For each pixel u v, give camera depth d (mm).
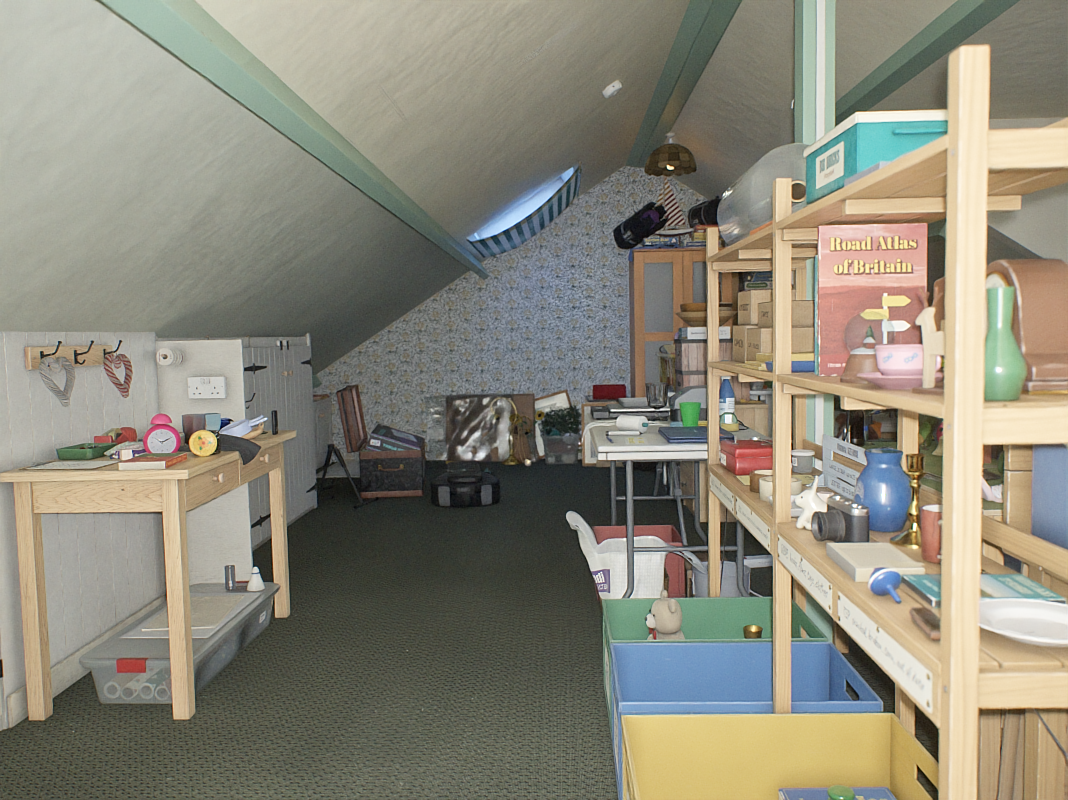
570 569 4169
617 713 2142
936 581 1383
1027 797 1513
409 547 4673
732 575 3286
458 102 3216
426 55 2617
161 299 3210
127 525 3294
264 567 4324
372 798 2133
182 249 2865
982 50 995
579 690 2753
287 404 5228
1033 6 3012
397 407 7949
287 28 1974
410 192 3993
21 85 1584
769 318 2325
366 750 2382
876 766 1908
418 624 3418
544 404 7886
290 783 2214
